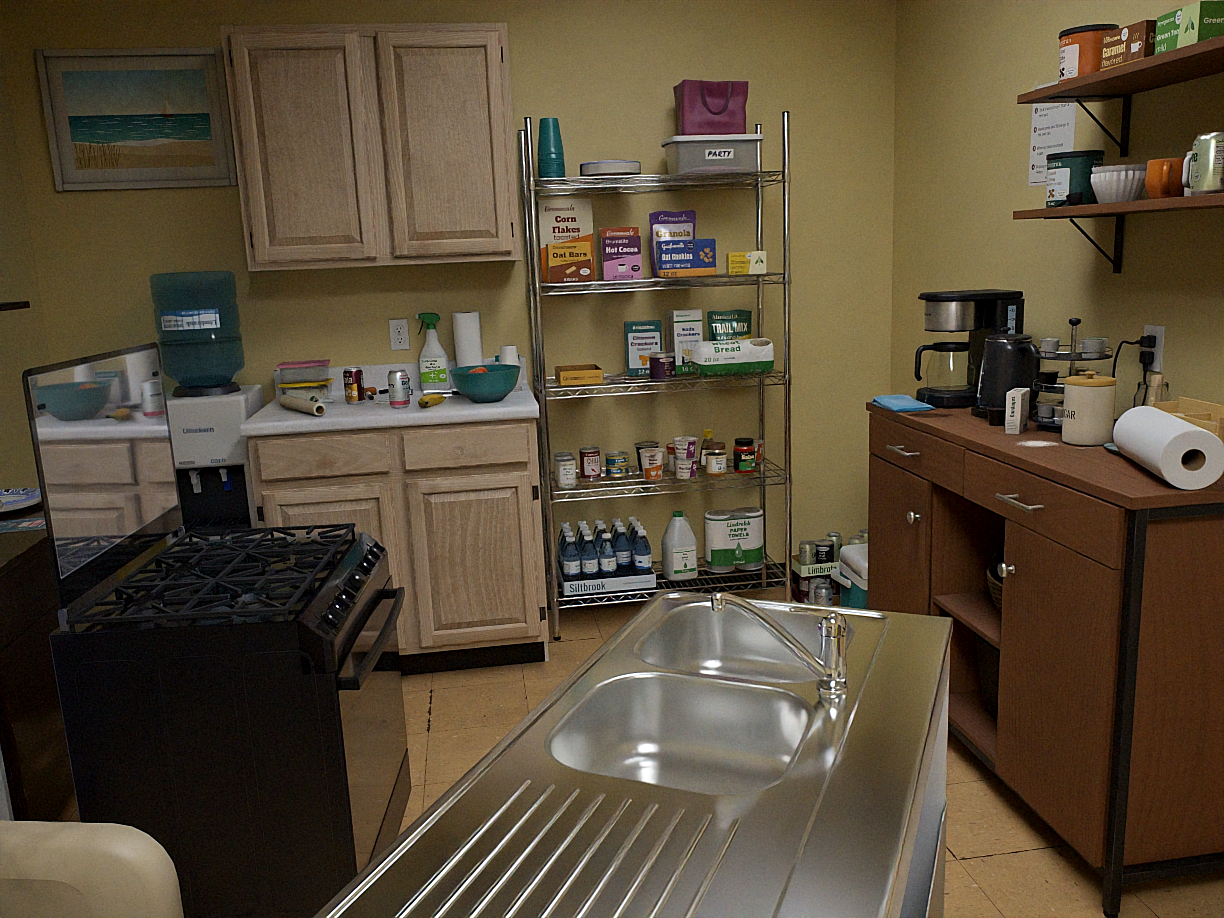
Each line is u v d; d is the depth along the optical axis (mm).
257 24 3409
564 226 3590
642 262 3769
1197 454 1901
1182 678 1984
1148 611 1941
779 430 3984
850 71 3747
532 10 3534
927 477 2680
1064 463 2144
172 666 1892
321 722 1929
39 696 2417
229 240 3531
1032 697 2236
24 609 2371
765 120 3734
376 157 3265
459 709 3117
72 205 3432
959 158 3339
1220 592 1958
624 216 3725
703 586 3685
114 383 2124
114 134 3403
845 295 3916
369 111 3234
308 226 3256
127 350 2194
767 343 3596
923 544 2734
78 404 1967
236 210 3516
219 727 1921
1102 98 2485
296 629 1888
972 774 2615
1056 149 2795
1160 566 1925
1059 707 2132
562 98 3608
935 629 1644
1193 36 2055
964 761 2682
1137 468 2072
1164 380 2369
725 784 1456
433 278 3664
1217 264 2231
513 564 3274
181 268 3526
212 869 1982
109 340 3536
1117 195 2346
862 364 3982
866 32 3727
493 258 3386
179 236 3504
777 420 3974
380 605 2350
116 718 1908
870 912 958
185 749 1927
